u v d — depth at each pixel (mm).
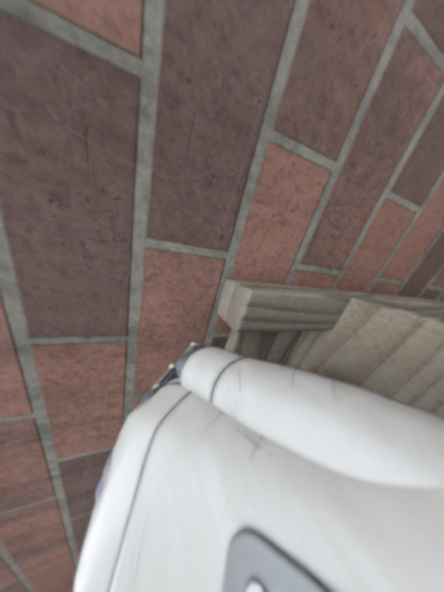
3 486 184
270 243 155
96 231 111
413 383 105
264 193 134
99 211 107
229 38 91
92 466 218
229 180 122
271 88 106
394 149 153
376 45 114
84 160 95
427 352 101
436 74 135
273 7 92
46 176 93
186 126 102
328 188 149
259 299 110
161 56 87
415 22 115
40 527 242
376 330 125
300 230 159
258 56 98
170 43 86
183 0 81
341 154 139
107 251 118
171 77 91
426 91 138
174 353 177
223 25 89
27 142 86
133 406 193
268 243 155
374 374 123
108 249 117
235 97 103
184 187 115
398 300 182
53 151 90
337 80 116
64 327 131
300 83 110
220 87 99
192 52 90
